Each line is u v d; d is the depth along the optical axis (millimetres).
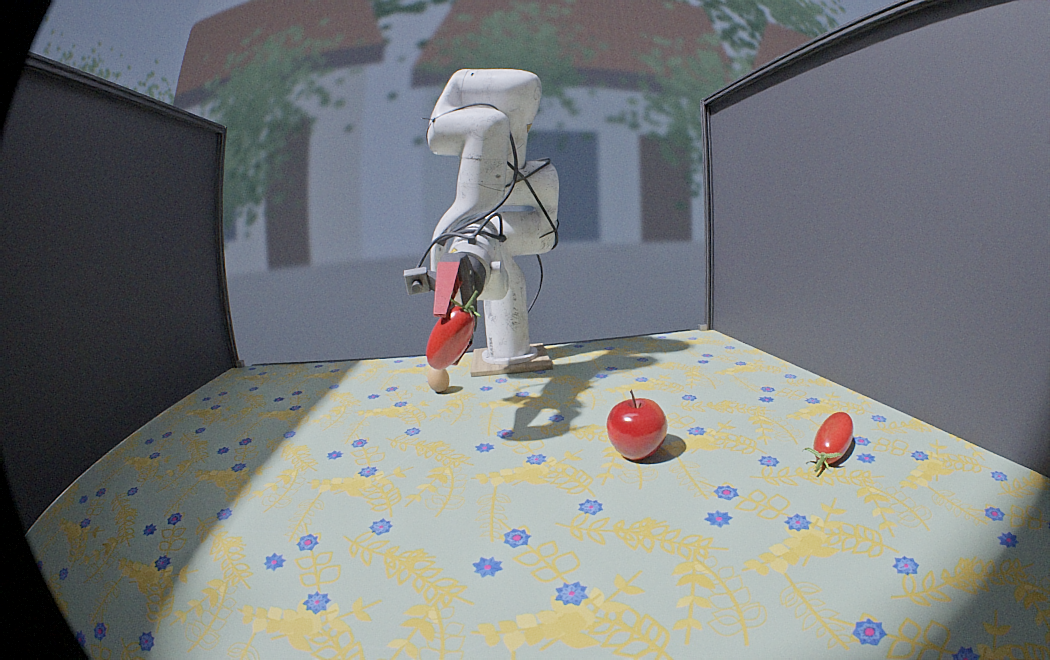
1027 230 303
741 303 962
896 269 523
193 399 492
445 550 298
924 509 296
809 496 365
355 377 731
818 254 694
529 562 295
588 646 209
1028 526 205
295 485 344
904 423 481
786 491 380
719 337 1026
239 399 543
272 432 453
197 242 573
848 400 588
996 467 317
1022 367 316
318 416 535
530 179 762
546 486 415
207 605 127
